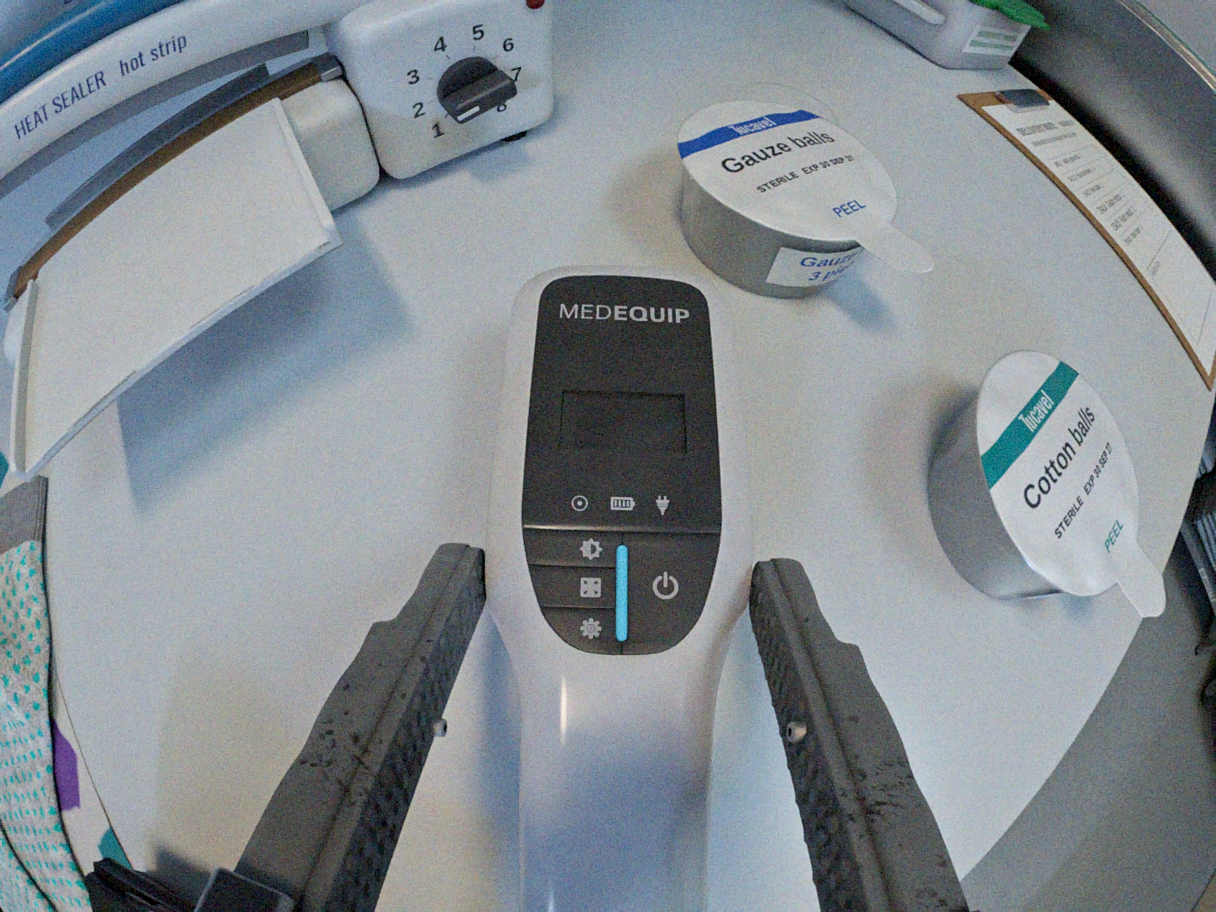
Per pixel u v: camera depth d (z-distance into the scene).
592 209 0.243
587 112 0.277
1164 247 0.297
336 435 0.194
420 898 0.132
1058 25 0.343
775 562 0.127
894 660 0.171
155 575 0.167
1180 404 0.230
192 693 0.151
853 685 0.087
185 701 0.149
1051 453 0.150
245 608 0.166
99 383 0.121
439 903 0.132
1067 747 0.154
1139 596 0.131
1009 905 0.756
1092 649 0.170
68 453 0.183
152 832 0.124
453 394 0.203
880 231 0.187
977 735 0.159
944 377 0.218
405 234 0.234
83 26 0.079
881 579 0.182
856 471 0.198
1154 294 0.264
